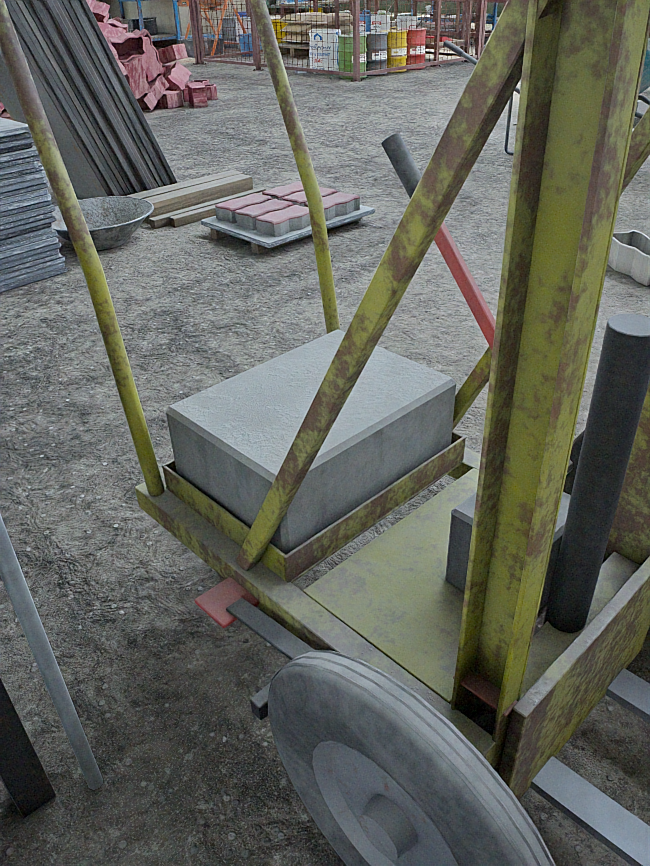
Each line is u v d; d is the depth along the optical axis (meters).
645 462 0.934
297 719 0.772
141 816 0.958
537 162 0.500
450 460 1.208
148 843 0.927
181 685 1.135
